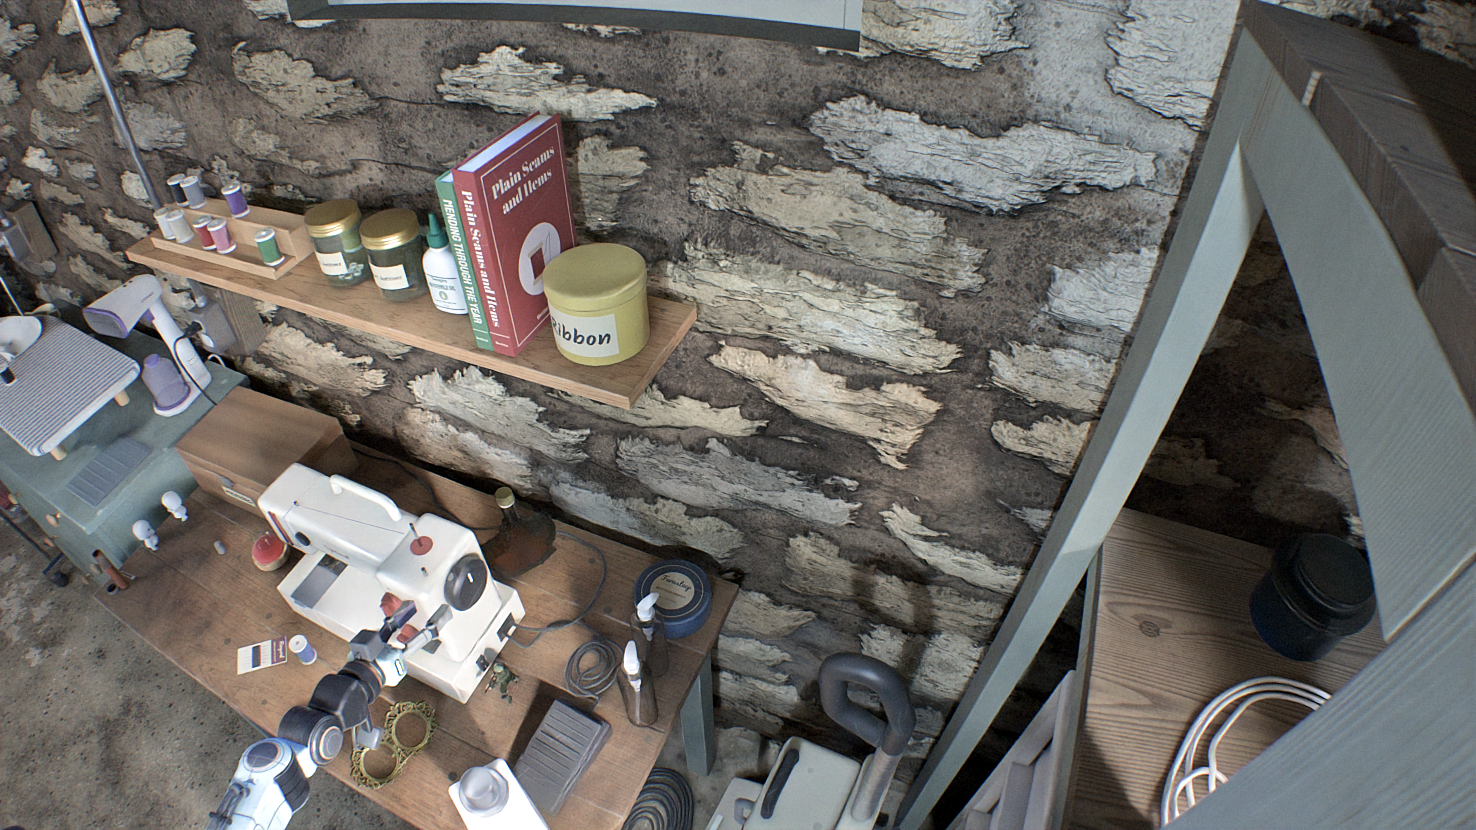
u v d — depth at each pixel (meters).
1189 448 0.787
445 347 0.851
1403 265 0.219
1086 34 0.576
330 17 0.904
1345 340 0.253
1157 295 0.612
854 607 1.268
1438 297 0.188
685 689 1.095
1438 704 0.145
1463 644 0.143
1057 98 0.625
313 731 0.588
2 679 1.776
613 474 1.279
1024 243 0.734
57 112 1.307
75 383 1.348
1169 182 0.625
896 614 1.214
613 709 1.072
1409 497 0.187
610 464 1.265
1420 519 0.178
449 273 0.844
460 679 1.040
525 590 1.224
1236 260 0.501
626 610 1.197
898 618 1.221
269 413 1.355
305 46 0.923
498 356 0.830
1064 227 0.701
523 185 0.751
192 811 1.570
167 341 1.393
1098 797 0.548
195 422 1.400
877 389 0.922
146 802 1.571
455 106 0.892
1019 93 0.636
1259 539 0.825
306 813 1.599
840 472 1.070
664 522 1.284
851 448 1.023
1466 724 0.132
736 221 0.861
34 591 2.022
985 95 0.652
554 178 0.800
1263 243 0.606
